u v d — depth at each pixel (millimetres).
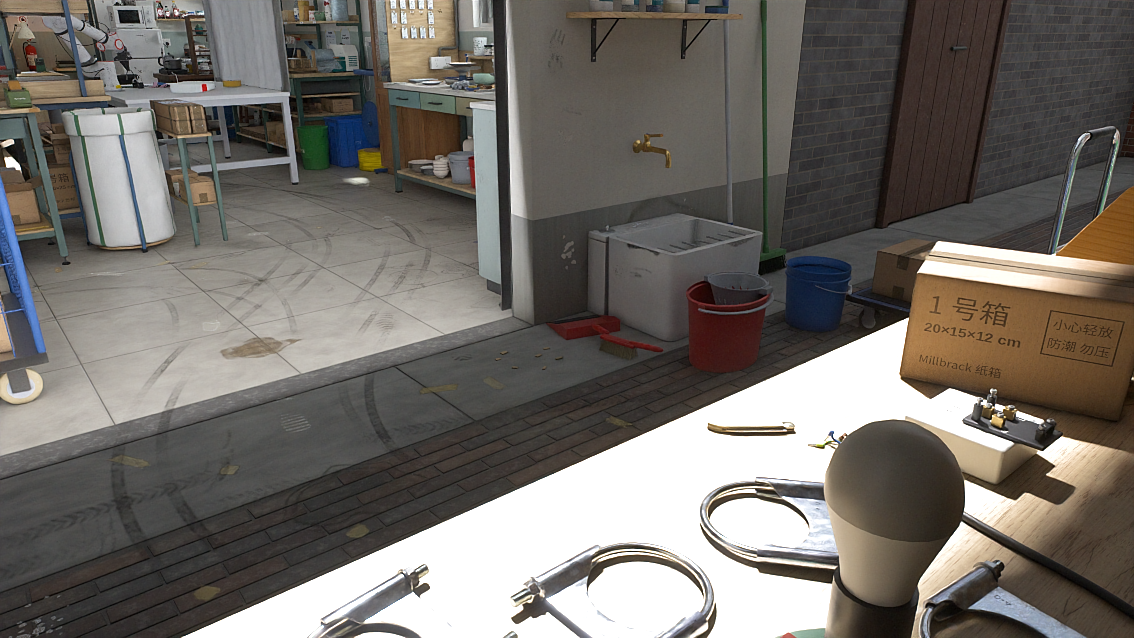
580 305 3343
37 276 3851
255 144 8322
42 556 1799
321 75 6873
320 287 3683
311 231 4711
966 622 492
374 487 2075
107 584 1708
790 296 3156
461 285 3710
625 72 3140
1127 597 513
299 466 2170
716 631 484
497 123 3089
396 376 2734
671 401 2547
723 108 3583
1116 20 6406
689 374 2750
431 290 3639
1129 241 847
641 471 660
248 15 6261
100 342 3035
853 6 4010
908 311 2928
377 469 2155
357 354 2920
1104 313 716
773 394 800
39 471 2146
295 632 484
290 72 6992
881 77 4367
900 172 4743
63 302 3482
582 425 2394
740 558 551
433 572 537
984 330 776
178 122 4196
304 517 1944
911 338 817
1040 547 563
